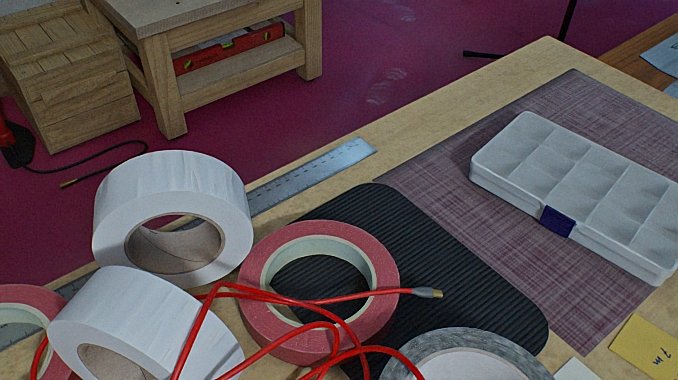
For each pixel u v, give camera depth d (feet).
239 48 6.327
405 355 1.073
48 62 5.388
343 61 7.245
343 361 1.231
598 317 1.345
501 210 1.586
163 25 5.134
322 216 1.548
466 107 1.927
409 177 1.676
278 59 6.368
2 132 5.810
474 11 8.244
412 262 1.441
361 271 1.411
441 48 7.506
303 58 6.601
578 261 1.462
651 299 1.385
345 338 1.212
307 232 1.422
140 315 0.940
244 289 1.193
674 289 1.407
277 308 1.350
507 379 1.089
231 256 1.338
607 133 1.837
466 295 1.373
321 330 1.225
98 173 5.710
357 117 6.426
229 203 1.209
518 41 7.665
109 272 1.017
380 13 8.157
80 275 1.409
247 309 1.260
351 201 1.590
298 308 1.339
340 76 7.004
